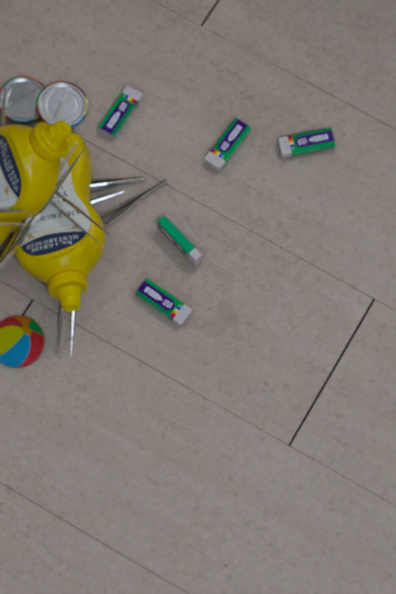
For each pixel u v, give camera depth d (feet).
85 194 5.861
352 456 5.792
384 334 5.929
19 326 5.914
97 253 5.799
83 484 5.756
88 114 6.187
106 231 6.044
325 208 6.076
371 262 6.013
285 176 6.114
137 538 5.699
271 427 5.822
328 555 5.684
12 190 5.649
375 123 6.182
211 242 6.033
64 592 5.639
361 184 6.106
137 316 5.945
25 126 5.711
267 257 6.016
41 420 5.825
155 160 6.131
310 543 5.696
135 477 5.764
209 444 5.802
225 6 6.329
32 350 5.888
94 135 6.161
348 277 5.995
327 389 5.866
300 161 6.133
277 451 5.796
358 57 6.266
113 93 6.214
